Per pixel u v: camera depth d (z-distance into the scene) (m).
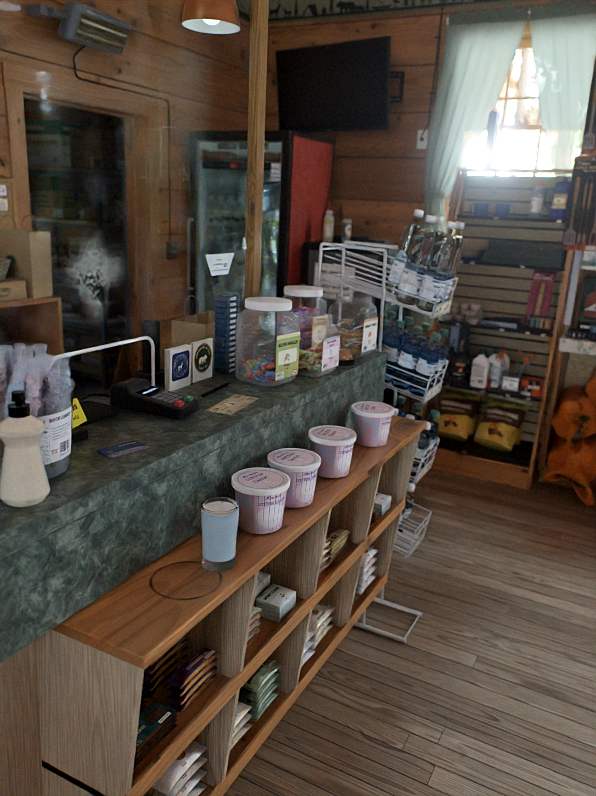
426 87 4.402
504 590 2.987
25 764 1.194
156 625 1.115
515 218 4.072
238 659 1.421
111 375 5.748
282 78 4.625
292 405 1.696
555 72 3.988
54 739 1.194
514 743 2.141
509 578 3.086
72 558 1.090
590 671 2.495
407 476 2.289
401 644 2.583
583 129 3.985
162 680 1.391
